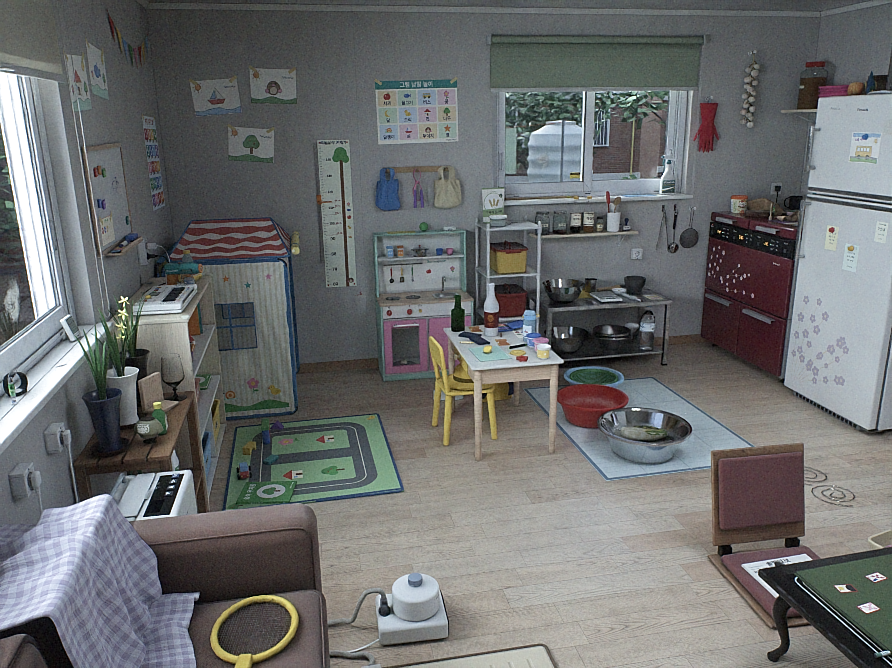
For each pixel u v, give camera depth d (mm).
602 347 5052
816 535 2933
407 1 4282
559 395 4109
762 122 5101
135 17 3882
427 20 4489
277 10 4311
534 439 3854
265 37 4338
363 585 2662
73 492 2392
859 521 3029
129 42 3695
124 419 2616
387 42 4478
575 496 3266
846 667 2230
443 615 2385
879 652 1852
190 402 2872
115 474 2896
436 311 4678
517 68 4656
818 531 2961
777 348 4521
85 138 2809
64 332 2546
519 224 4739
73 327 2560
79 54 2808
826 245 4005
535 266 5062
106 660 1526
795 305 4295
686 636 2374
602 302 4802
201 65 4311
